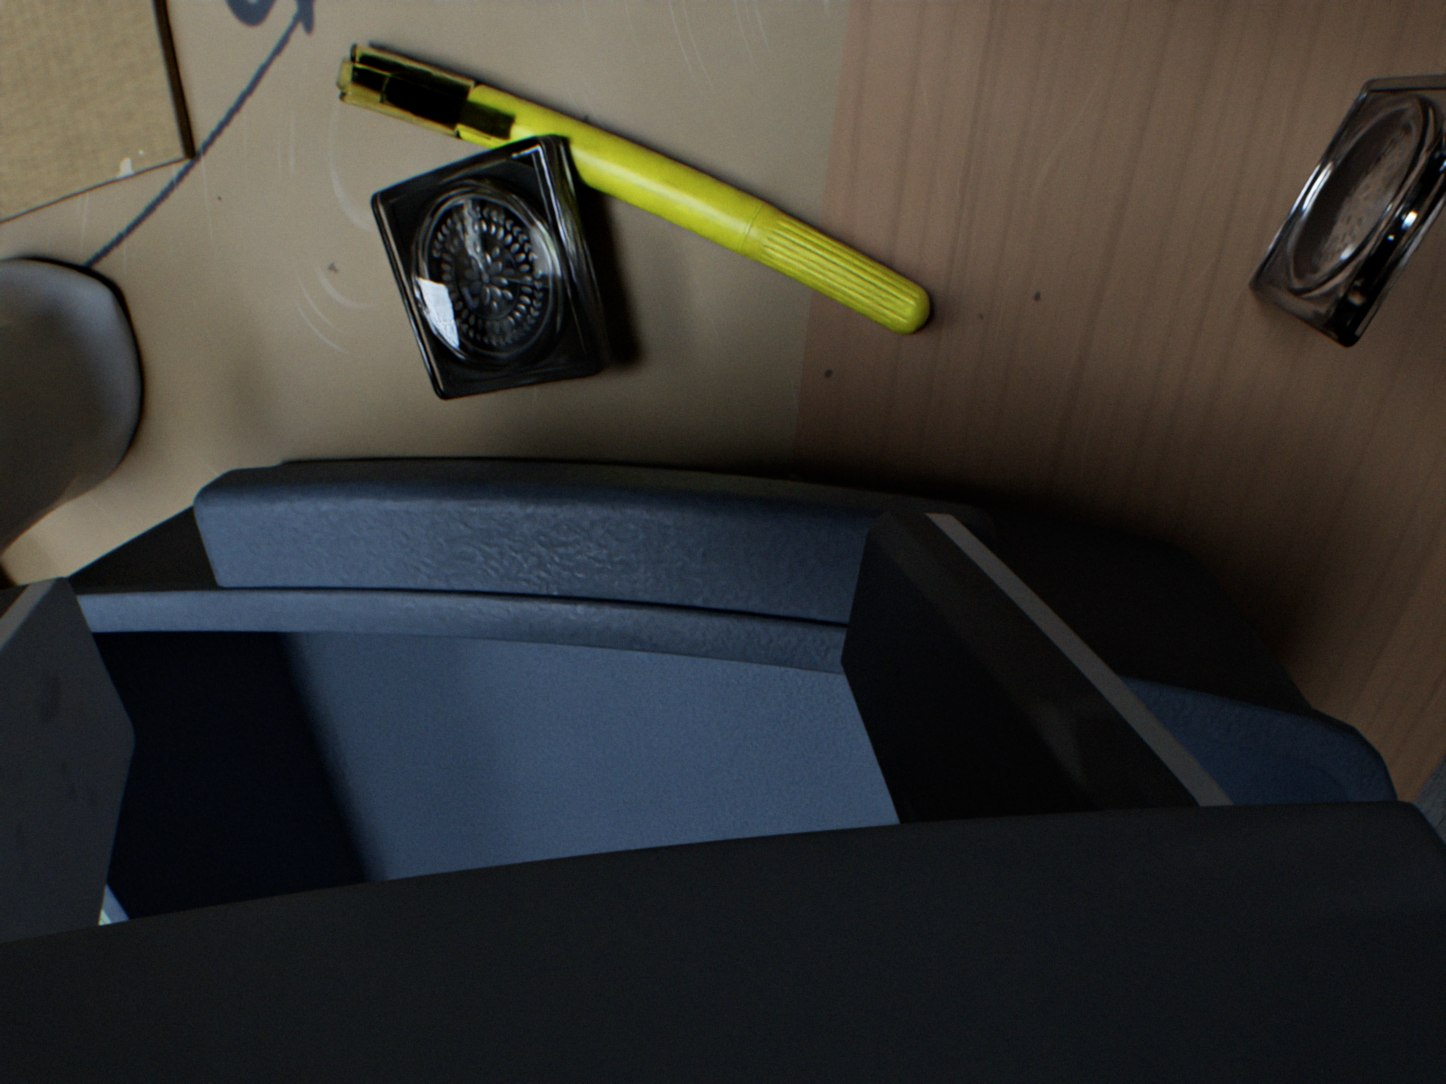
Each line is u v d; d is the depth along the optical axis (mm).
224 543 116
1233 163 128
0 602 55
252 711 225
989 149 134
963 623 70
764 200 145
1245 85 116
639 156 132
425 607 124
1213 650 149
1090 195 139
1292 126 120
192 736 203
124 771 73
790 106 130
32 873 56
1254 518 188
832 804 270
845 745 252
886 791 264
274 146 130
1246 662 148
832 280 150
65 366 148
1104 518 195
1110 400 172
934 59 121
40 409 145
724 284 160
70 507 197
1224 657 148
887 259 154
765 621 124
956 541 79
